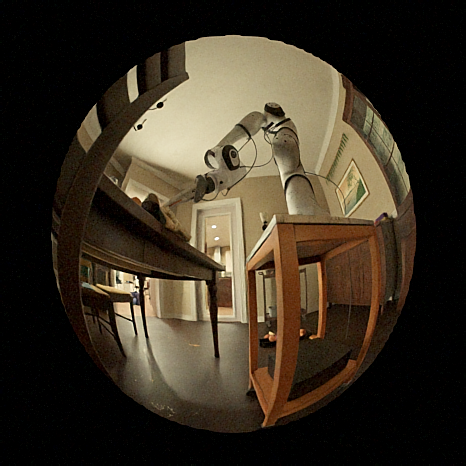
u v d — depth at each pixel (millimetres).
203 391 379
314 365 220
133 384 173
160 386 305
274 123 595
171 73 96
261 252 337
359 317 781
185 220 2902
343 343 537
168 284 2450
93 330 407
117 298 849
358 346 340
